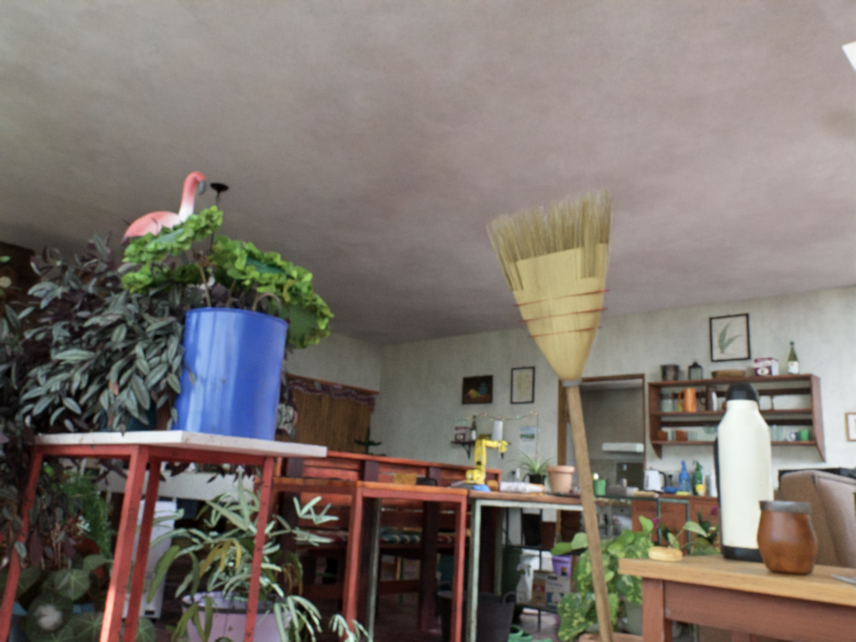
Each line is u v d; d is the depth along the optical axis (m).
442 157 4.383
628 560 1.127
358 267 6.648
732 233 5.295
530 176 4.565
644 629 1.113
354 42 3.318
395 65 3.474
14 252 6.602
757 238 5.362
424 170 4.573
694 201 4.789
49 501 1.636
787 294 6.644
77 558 2.215
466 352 9.059
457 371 9.091
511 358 8.570
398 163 4.499
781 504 1.079
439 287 7.125
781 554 1.063
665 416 7.100
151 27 3.312
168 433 1.243
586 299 1.430
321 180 4.819
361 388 9.713
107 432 1.506
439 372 9.291
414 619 4.333
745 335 6.804
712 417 6.851
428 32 3.213
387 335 9.461
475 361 8.930
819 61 3.263
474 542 3.234
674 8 2.971
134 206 5.503
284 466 3.498
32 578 2.066
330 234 5.831
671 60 3.310
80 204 5.536
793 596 0.969
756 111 3.687
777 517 1.079
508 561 4.669
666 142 4.044
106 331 1.506
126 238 1.770
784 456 6.368
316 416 9.274
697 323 7.146
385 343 9.979
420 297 7.531
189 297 1.655
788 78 3.399
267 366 1.420
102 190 5.235
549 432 8.003
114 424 1.335
